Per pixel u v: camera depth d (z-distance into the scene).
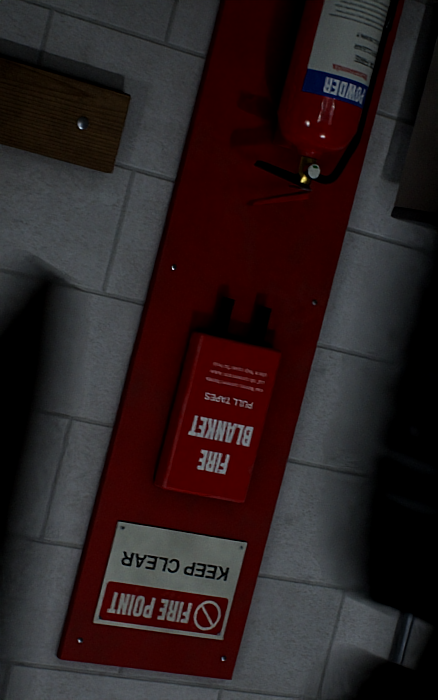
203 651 3.603
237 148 3.461
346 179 3.589
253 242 3.511
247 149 3.472
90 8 3.292
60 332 0.137
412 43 3.635
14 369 0.130
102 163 3.316
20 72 3.212
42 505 3.403
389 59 3.594
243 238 3.499
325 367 3.657
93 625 3.475
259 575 3.660
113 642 3.502
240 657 3.669
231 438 3.508
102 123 3.304
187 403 3.450
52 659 3.465
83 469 3.433
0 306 0.141
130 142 3.372
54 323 0.137
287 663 3.727
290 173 3.399
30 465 0.124
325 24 3.347
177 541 3.530
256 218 3.506
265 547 3.656
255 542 3.621
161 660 3.560
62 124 3.266
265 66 3.463
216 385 3.474
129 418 3.442
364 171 3.628
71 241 3.347
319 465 3.688
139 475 3.471
